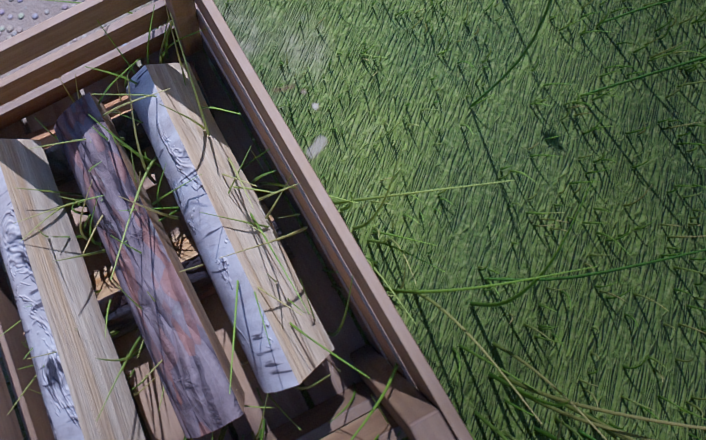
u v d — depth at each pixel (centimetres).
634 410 51.8
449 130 63.0
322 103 66.1
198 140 54.7
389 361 48.4
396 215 60.6
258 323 46.2
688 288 54.7
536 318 55.5
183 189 52.5
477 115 63.2
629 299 55.0
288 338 45.9
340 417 49.6
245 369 56.5
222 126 65.8
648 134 60.1
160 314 48.0
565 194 59.1
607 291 55.5
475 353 52.0
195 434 45.1
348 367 55.3
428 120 63.7
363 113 65.0
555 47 64.8
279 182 62.2
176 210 58.9
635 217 57.5
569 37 65.0
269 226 53.8
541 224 58.4
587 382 52.0
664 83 61.8
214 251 49.6
